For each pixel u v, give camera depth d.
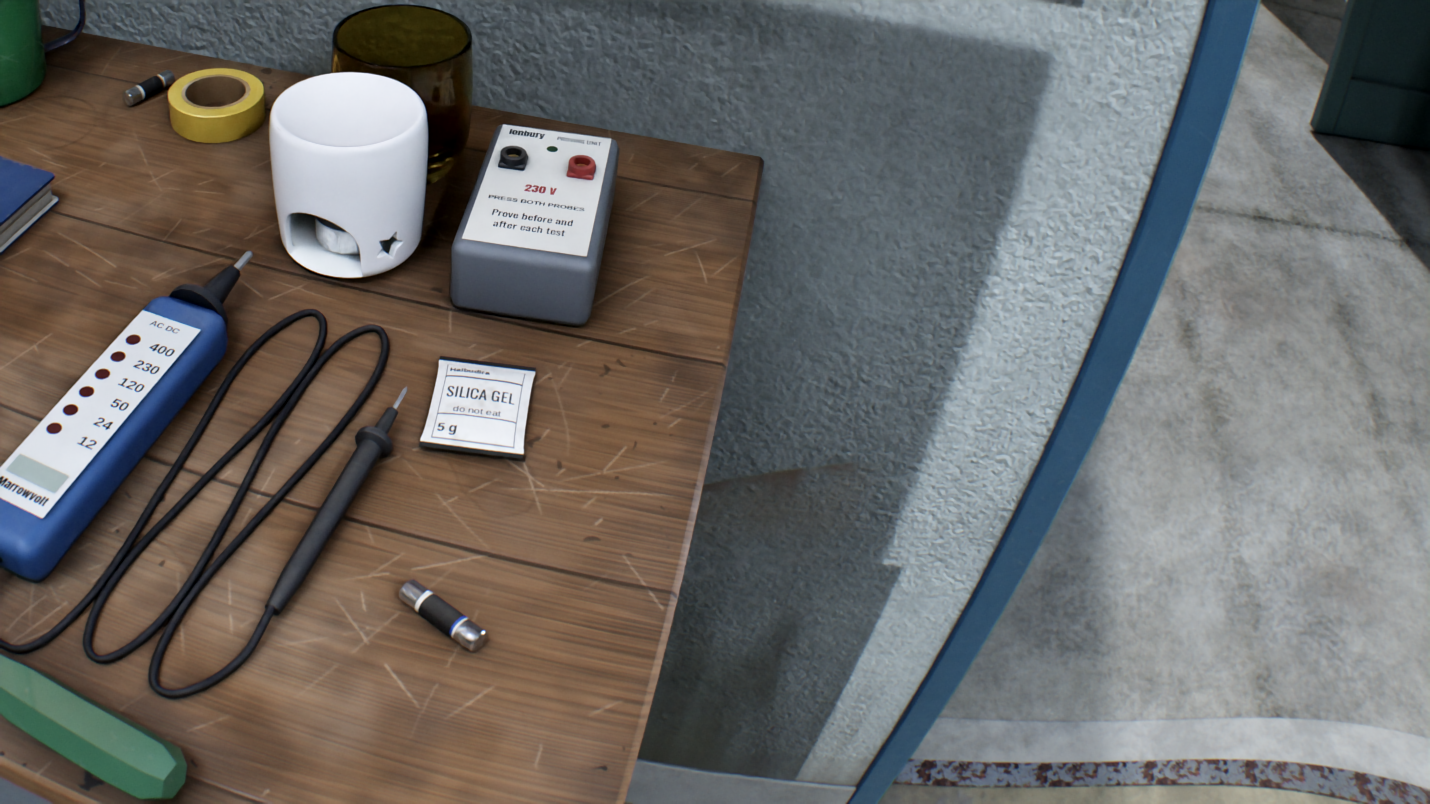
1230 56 0.628
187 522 0.467
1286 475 1.548
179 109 0.717
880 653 0.940
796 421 0.838
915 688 0.956
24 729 0.348
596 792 0.366
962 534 0.853
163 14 0.816
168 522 0.464
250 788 0.356
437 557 0.463
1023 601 1.398
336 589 0.444
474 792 0.364
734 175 0.723
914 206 0.736
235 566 0.449
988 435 0.803
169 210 0.659
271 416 0.524
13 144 0.705
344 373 0.556
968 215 0.729
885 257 0.758
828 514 0.874
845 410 0.823
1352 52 2.413
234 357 0.560
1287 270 2.047
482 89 0.777
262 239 0.642
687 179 0.717
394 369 0.561
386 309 0.599
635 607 0.445
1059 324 0.747
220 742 0.373
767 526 0.895
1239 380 1.769
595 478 0.507
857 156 0.731
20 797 0.373
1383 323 1.872
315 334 0.579
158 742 0.345
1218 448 1.626
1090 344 0.748
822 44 0.704
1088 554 1.462
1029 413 0.786
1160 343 1.869
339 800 0.356
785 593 0.927
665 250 0.655
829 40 0.702
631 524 0.484
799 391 0.825
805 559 0.903
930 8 0.676
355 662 0.413
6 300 0.578
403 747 0.380
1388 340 1.823
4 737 0.354
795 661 0.969
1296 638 1.247
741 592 0.939
